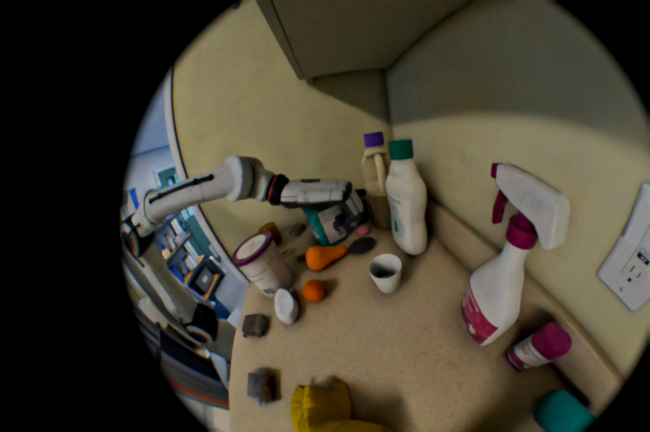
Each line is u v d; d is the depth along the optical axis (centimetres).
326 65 27.3
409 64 28.7
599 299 7.7
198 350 49.1
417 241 37.4
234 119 29.9
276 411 9.8
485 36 9.9
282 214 56.8
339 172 58.5
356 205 32.6
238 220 48.4
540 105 10.4
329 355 21.0
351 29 14.4
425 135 37.2
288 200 24.4
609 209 6.6
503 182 12.4
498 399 11.4
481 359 17.9
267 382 13.3
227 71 17.1
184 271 83.2
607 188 6.4
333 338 23.9
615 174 5.1
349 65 31.1
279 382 14.9
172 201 9.6
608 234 7.1
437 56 20.1
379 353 21.5
